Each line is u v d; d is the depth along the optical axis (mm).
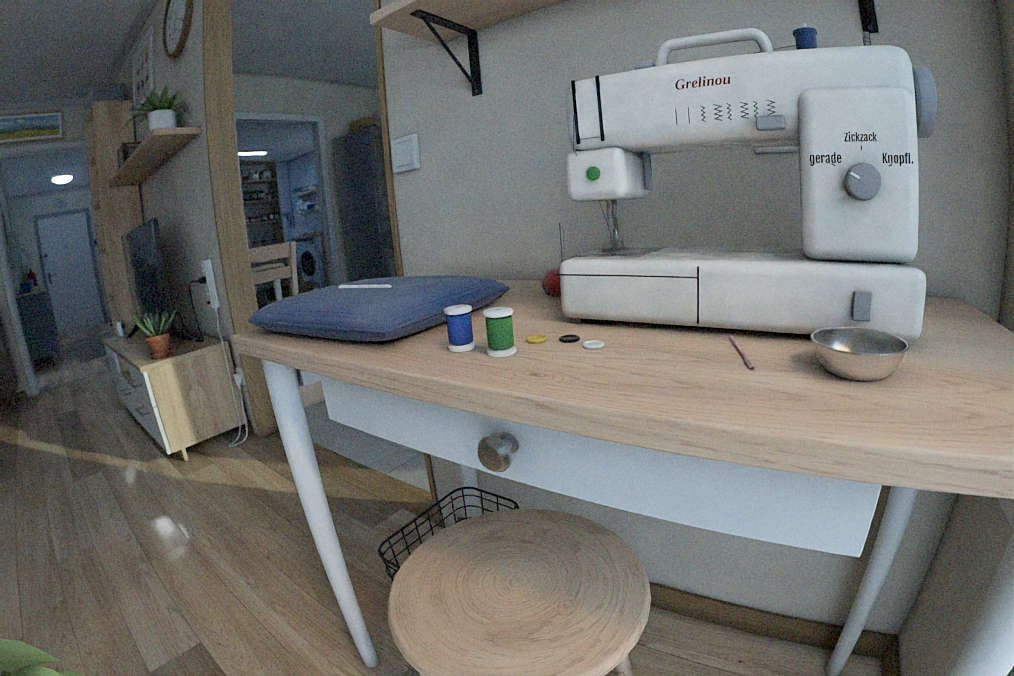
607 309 495
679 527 864
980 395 228
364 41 3332
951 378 262
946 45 417
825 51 330
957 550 483
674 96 421
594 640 421
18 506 1275
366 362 450
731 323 422
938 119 457
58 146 2733
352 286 643
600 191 500
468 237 989
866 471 211
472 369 404
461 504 1234
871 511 243
